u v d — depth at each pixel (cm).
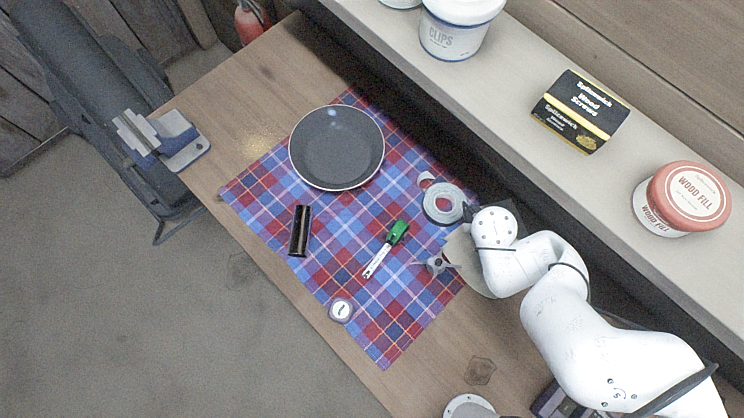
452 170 109.1
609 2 55.1
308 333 179.2
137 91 160.7
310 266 100.2
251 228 103.2
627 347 40.0
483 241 66.2
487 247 65.6
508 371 92.9
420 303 97.5
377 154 105.3
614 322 96.7
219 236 193.1
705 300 53.3
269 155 109.8
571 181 58.6
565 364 41.3
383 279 99.3
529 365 93.4
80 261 188.6
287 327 180.0
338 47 121.8
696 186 51.8
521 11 66.6
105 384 171.8
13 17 146.9
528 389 91.7
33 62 172.6
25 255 189.3
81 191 199.8
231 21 189.1
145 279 186.2
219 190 106.4
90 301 182.8
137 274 186.9
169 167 107.0
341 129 111.5
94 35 159.4
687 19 49.5
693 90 54.7
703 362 41.1
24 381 171.9
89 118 158.1
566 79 58.1
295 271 99.7
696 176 52.3
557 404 85.1
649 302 95.1
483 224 66.2
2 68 167.0
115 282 185.6
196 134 108.4
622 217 56.9
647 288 92.1
